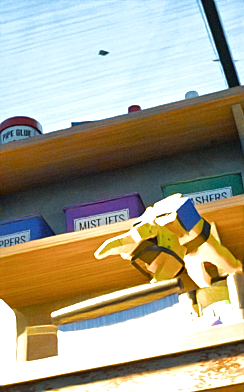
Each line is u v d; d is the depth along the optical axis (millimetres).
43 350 1639
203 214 1487
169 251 1129
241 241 1562
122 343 1026
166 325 1014
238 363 902
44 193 1820
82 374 943
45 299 1679
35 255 1553
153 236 1136
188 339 926
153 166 1780
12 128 1802
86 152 1750
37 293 1659
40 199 1815
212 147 1764
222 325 923
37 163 1768
